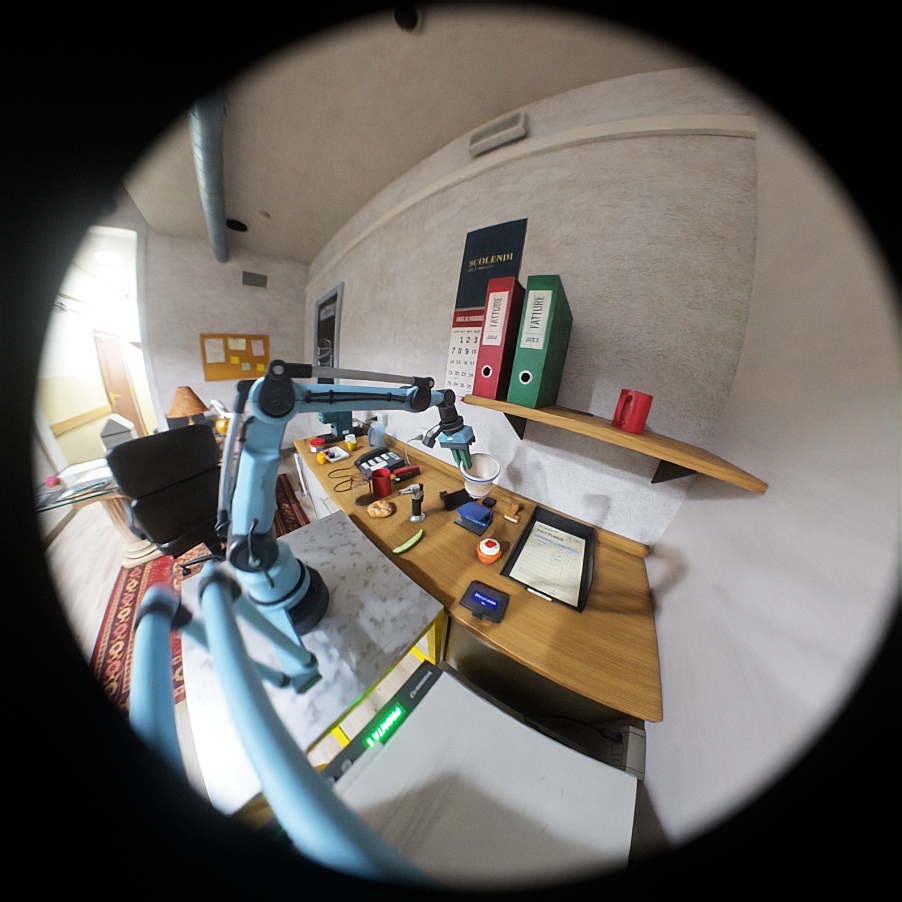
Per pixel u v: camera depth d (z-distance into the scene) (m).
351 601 0.328
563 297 0.404
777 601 0.112
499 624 0.371
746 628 0.137
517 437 0.797
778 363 0.199
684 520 0.455
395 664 0.254
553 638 0.341
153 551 0.500
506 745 0.142
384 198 0.854
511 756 0.128
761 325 0.238
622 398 0.371
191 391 0.818
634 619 0.368
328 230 1.196
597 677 0.251
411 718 0.165
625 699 0.201
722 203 0.199
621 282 0.457
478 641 0.415
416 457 1.136
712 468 0.257
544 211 0.489
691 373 0.421
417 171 0.672
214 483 0.618
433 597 0.415
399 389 0.360
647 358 0.485
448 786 0.088
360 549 0.464
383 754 0.111
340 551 0.439
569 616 0.394
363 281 1.139
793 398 0.166
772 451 0.206
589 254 0.476
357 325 1.274
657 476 0.517
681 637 0.254
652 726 0.159
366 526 0.588
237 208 0.584
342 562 0.411
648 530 0.581
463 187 0.594
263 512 0.198
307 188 0.671
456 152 0.533
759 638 0.109
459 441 0.505
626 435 0.343
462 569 0.510
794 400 0.164
